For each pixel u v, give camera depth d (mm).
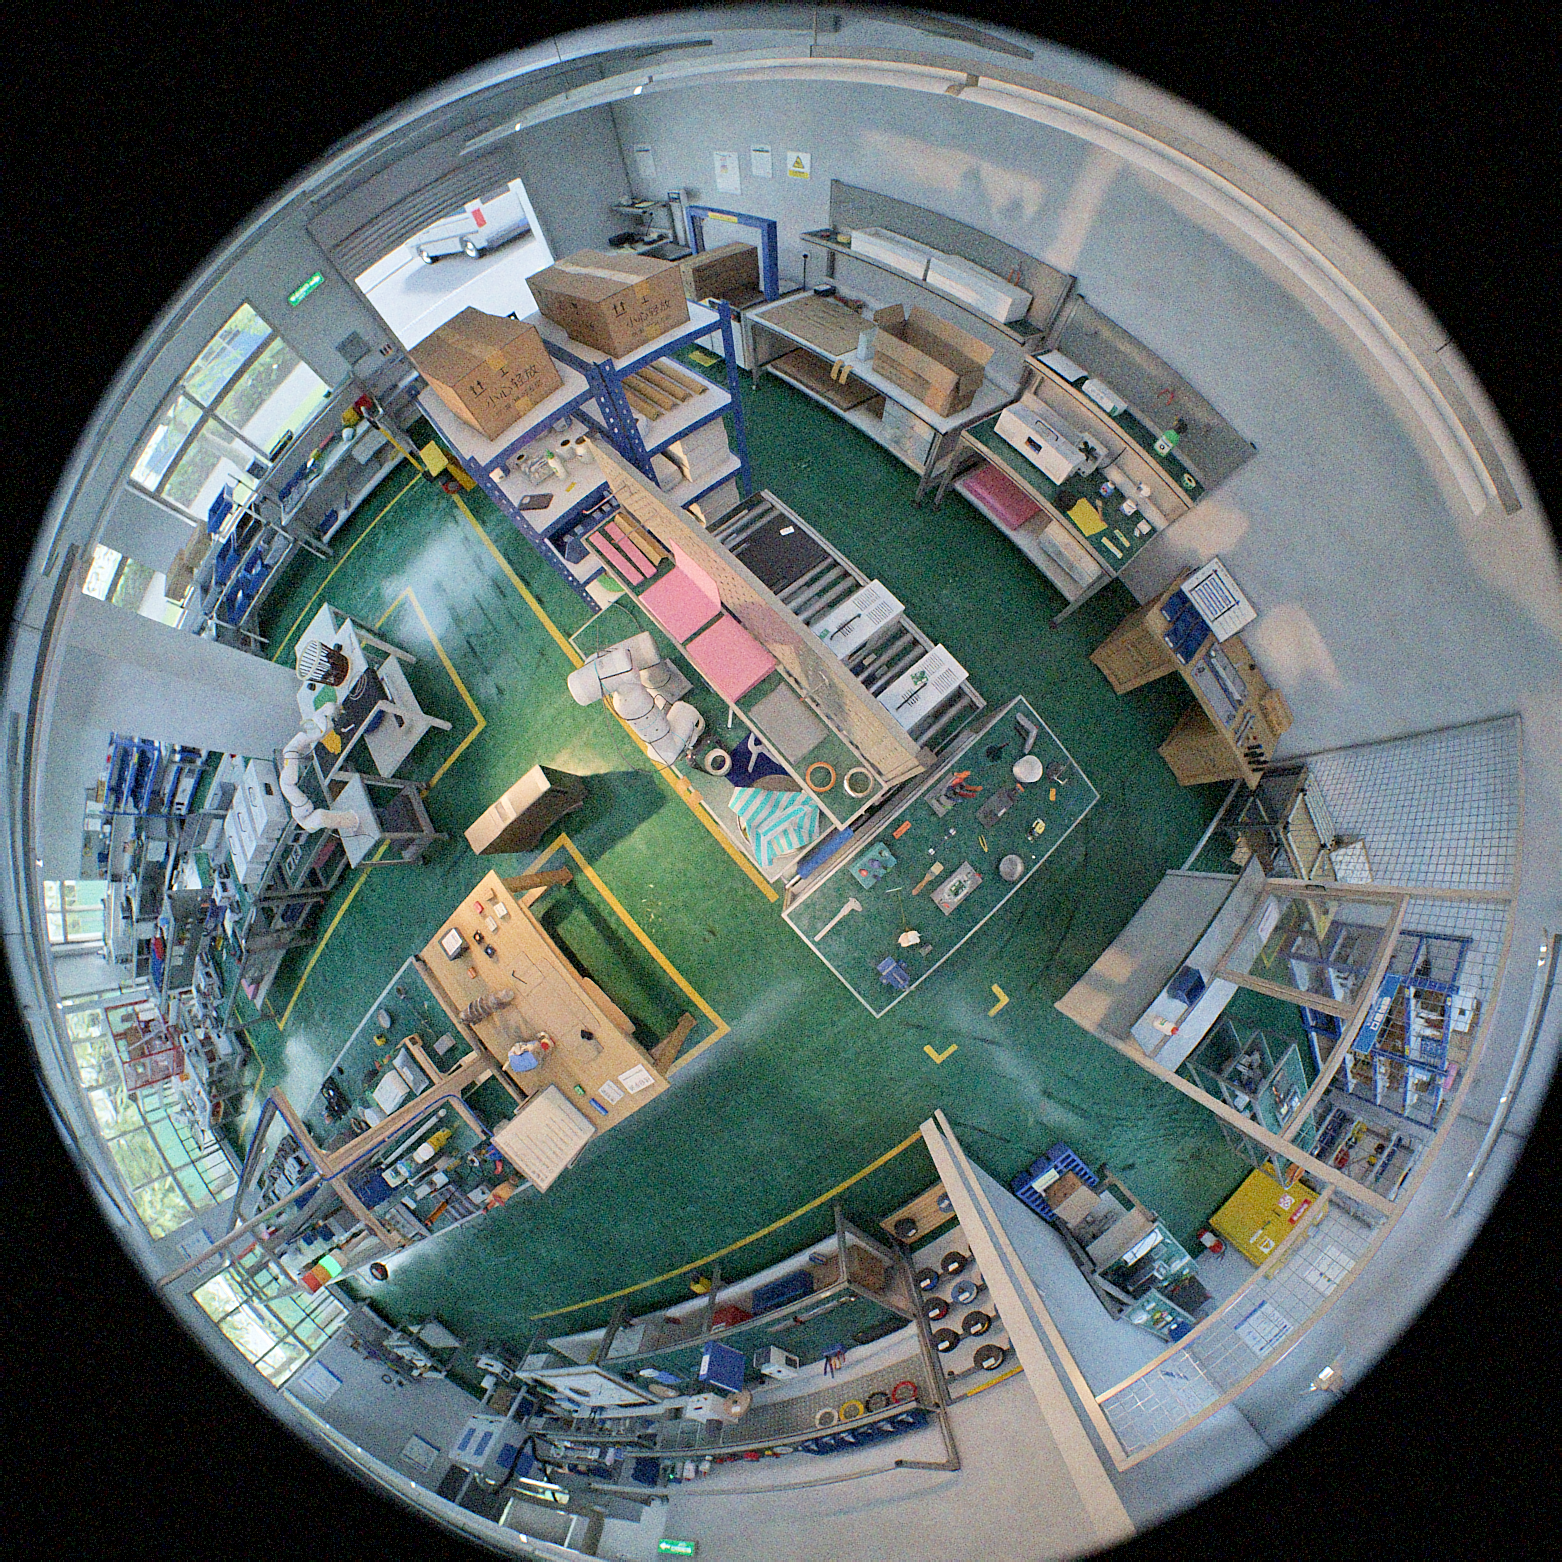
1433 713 820
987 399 2011
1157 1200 2410
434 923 2576
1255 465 1154
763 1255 2429
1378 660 1082
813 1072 2528
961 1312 1594
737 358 2617
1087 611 2697
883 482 2750
